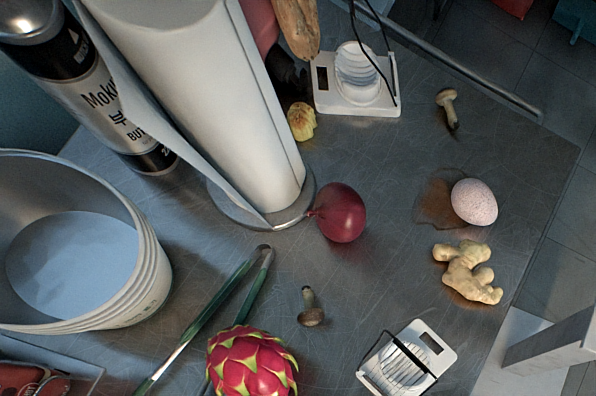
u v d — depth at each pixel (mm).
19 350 446
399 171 552
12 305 411
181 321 480
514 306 1469
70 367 452
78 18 1315
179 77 308
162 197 493
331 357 507
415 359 402
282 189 473
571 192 1568
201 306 486
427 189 557
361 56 531
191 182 501
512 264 567
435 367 515
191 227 495
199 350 480
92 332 463
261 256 506
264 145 400
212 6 283
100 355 461
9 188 407
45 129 1260
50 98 1273
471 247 522
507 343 1434
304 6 490
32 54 341
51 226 439
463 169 570
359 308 520
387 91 547
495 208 524
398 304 530
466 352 539
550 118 1588
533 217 581
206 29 286
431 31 1535
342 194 460
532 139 596
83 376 453
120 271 445
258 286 489
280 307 502
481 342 545
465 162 572
